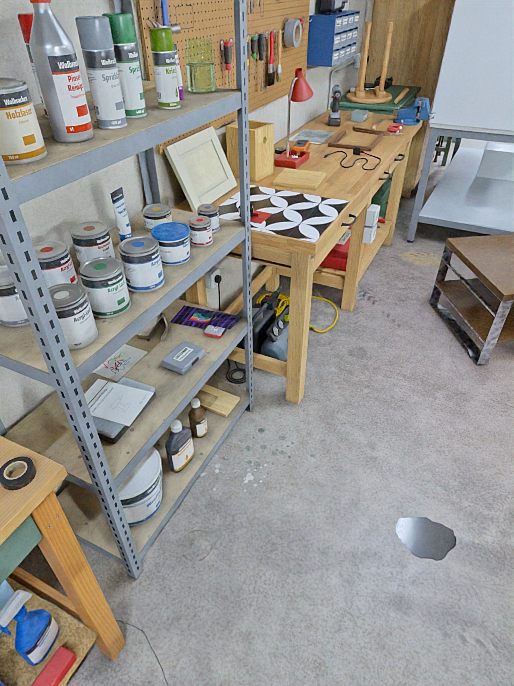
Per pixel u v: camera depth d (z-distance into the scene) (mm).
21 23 992
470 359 2470
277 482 1878
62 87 873
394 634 1447
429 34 3523
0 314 1132
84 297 1041
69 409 1063
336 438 2054
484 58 2714
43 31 827
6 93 770
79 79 893
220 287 2522
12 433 1424
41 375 1034
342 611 1499
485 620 1478
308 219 1786
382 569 1602
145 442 1391
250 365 2016
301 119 2910
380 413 2170
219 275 2324
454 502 1803
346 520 1746
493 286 2225
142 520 1626
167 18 1525
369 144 2570
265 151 2099
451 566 1610
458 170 4137
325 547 1664
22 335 1124
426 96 3755
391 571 1597
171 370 1645
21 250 816
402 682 1351
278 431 2088
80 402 1066
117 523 1363
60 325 946
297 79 2132
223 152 2004
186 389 1568
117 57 1024
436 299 2876
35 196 815
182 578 1584
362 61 3099
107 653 1375
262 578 1581
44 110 1100
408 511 1774
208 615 1492
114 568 1613
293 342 2002
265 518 1754
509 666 1382
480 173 3986
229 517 1759
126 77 1048
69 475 1309
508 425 2108
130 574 1573
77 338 1065
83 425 1099
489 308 2276
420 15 3484
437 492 1838
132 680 1360
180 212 1707
